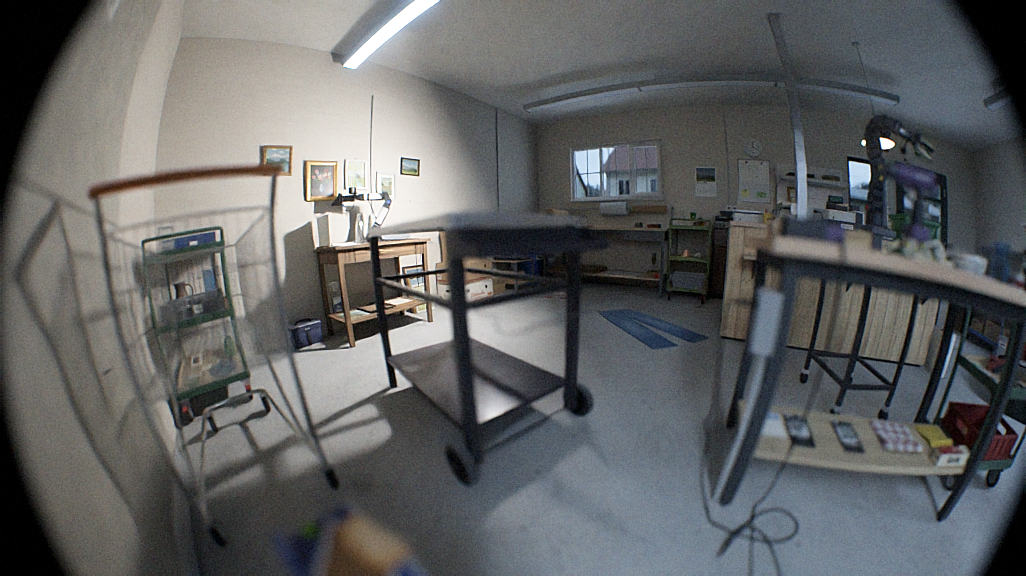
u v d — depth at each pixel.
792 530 0.524
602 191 4.457
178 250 0.868
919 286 0.310
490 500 0.838
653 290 4.046
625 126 3.942
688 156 3.562
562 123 4.481
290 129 1.816
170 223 1.166
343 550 0.271
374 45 1.749
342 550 0.270
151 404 0.532
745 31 1.480
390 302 2.634
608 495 0.836
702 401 1.309
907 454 0.379
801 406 1.101
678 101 3.268
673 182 3.781
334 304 2.354
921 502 0.295
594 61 2.540
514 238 0.877
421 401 1.425
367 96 2.316
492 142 3.913
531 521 0.756
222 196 1.487
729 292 1.992
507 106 3.839
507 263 4.569
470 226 1.611
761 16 1.212
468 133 3.519
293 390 1.434
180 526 0.356
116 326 0.288
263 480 0.761
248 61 1.286
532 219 0.911
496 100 3.609
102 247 0.231
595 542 0.667
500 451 1.076
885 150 1.770
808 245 0.454
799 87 1.788
